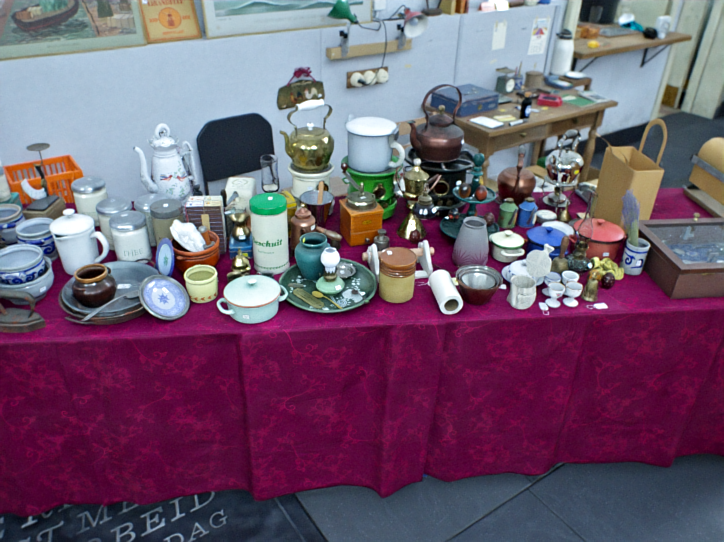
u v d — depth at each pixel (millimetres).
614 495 2191
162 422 1867
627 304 1873
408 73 3413
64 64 2416
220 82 2815
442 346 1825
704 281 1879
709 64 5785
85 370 1727
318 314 1783
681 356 1979
